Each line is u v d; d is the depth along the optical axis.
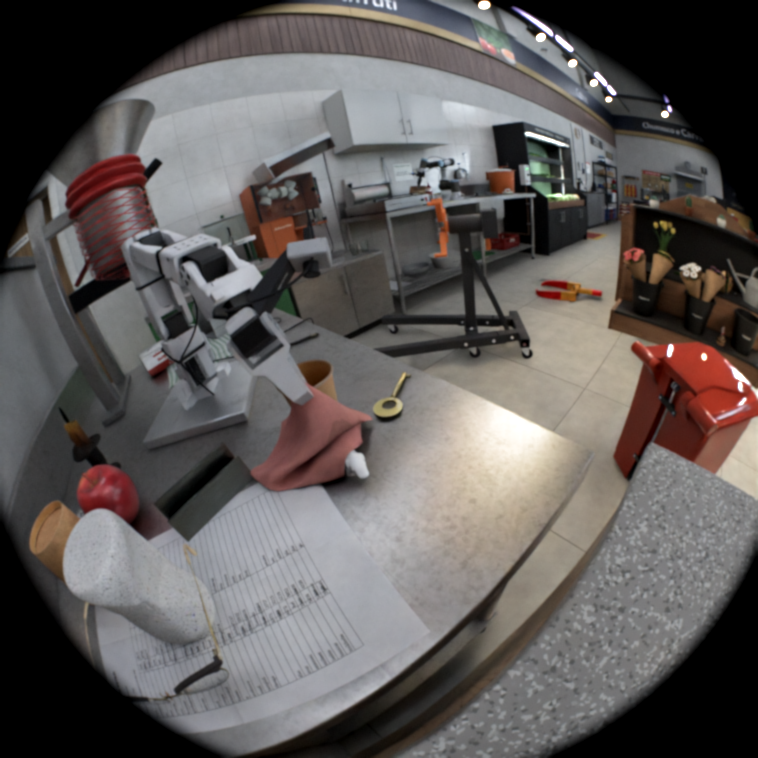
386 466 0.285
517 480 0.243
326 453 0.284
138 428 0.426
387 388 0.389
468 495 0.242
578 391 1.451
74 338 0.395
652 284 1.494
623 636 0.084
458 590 0.179
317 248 0.246
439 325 2.362
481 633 0.693
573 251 3.856
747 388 0.497
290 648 0.157
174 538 0.242
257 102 1.600
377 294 2.357
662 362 0.723
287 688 0.132
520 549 0.193
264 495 0.278
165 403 0.441
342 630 0.167
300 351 0.529
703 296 1.274
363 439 0.321
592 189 5.704
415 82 2.249
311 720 0.112
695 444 0.578
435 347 1.837
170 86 1.097
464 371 1.791
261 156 1.862
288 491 0.278
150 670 0.125
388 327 2.495
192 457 0.342
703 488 0.125
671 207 1.416
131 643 0.142
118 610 0.108
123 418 0.468
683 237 1.454
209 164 1.653
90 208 0.297
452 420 0.320
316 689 0.132
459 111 2.731
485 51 2.387
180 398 0.411
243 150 1.754
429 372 1.848
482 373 1.742
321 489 0.274
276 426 0.365
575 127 4.495
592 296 2.413
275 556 0.221
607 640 0.086
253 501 0.273
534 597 0.742
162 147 1.362
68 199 0.266
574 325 2.023
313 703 0.123
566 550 0.835
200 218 1.804
